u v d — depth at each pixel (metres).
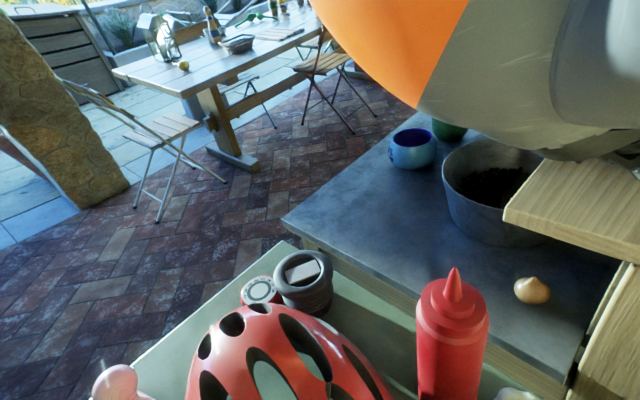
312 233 0.734
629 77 0.113
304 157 2.685
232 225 2.207
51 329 1.833
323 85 3.708
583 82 0.122
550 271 0.581
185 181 2.698
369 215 0.748
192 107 3.364
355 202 0.788
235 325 0.390
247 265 1.925
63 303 1.950
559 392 0.528
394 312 0.487
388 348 0.451
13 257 2.323
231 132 2.600
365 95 3.346
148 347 1.646
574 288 0.554
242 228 2.171
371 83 3.537
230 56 2.275
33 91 2.245
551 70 0.126
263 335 0.337
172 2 5.287
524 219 0.384
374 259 0.654
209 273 1.928
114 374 0.371
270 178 2.541
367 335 0.468
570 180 0.406
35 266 2.222
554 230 0.370
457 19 0.126
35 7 4.214
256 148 2.916
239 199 2.406
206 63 2.240
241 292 0.524
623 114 0.127
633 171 0.342
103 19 4.805
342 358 0.332
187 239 2.175
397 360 0.438
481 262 0.613
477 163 0.733
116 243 2.261
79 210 2.614
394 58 0.151
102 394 0.363
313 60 2.880
